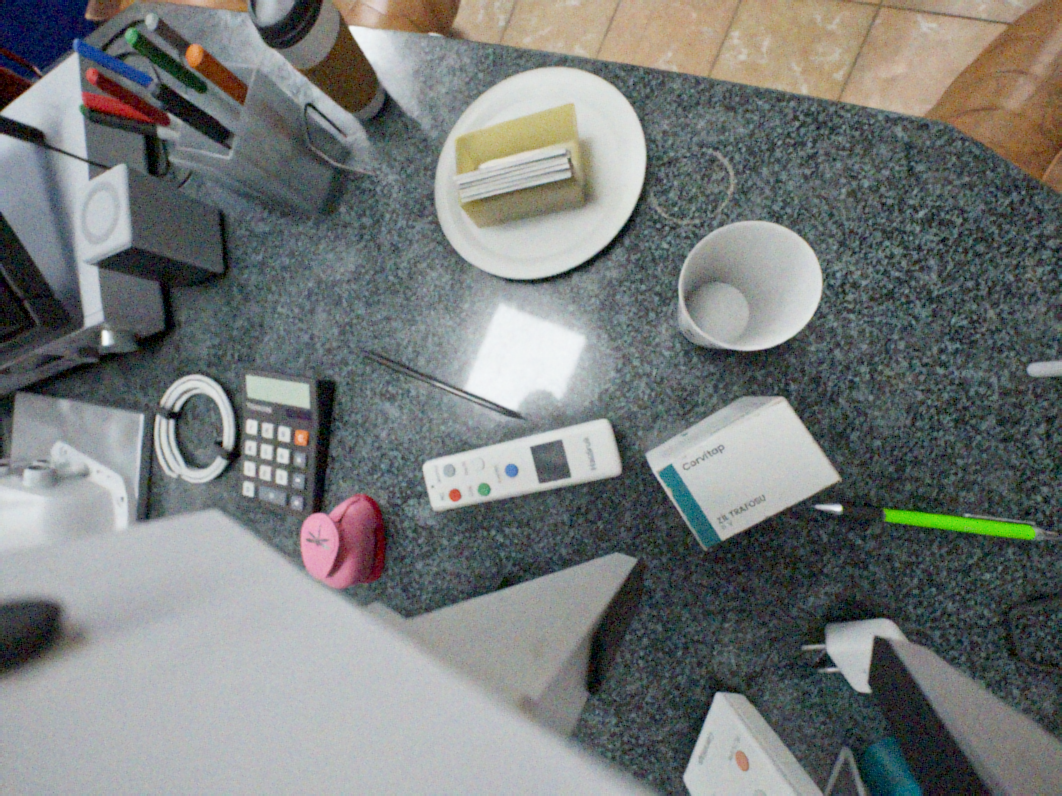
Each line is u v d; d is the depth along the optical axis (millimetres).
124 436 426
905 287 239
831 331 250
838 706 245
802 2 885
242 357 394
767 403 206
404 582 336
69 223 378
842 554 246
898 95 830
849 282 248
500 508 313
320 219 368
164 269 369
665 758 274
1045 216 219
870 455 243
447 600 324
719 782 231
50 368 443
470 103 326
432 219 334
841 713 244
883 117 243
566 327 300
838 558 247
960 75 507
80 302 370
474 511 319
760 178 263
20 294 327
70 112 382
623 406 287
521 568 307
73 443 451
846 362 247
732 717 237
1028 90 418
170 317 426
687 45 957
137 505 421
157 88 227
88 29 987
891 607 238
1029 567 219
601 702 288
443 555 326
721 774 232
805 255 191
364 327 352
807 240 255
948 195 233
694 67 952
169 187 355
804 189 256
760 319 241
